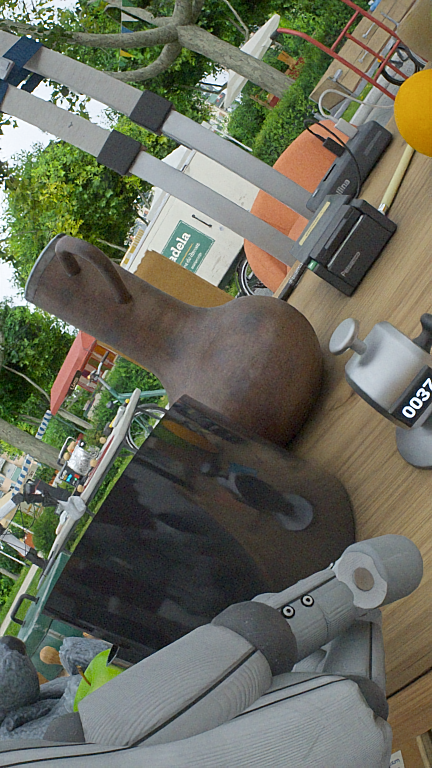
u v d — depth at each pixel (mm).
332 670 93
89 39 4994
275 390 318
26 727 323
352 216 367
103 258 287
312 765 62
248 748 62
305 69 4741
